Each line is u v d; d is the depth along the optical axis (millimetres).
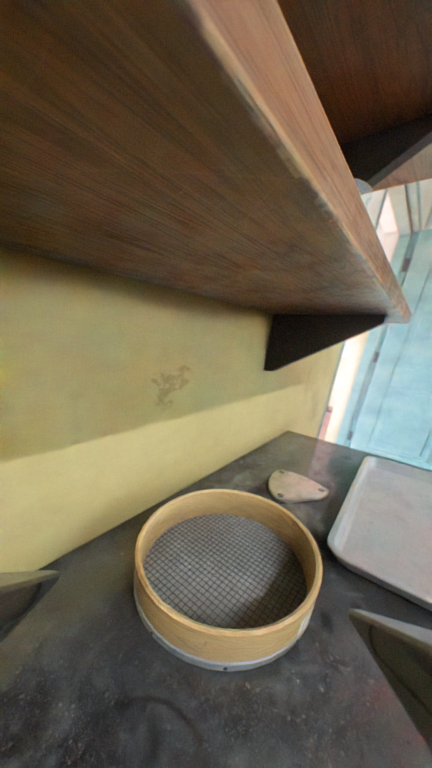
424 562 322
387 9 228
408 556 330
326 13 234
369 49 260
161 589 263
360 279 198
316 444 677
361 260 156
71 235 148
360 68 278
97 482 307
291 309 411
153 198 100
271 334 511
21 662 200
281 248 144
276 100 62
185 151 73
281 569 296
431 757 168
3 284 190
